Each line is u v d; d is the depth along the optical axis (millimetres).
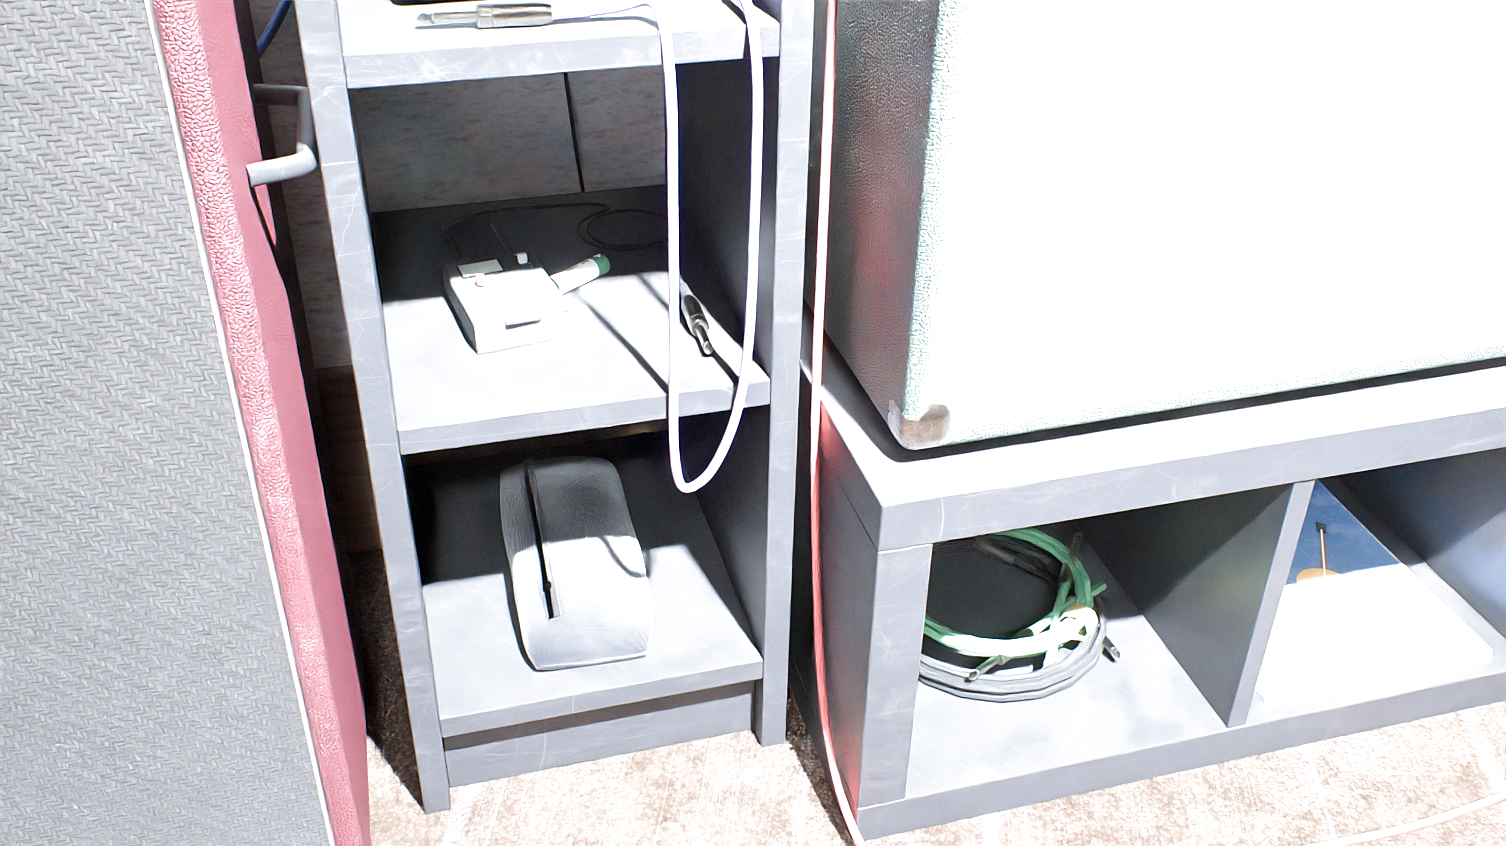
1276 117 825
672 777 1054
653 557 1127
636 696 1016
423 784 1003
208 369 722
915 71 758
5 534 741
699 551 1135
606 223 1085
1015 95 767
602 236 1067
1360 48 817
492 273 966
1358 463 939
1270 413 936
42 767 828
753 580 1029
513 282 957
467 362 911
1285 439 911
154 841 881
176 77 629
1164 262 859
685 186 1075
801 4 773
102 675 805
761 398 907
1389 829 1020
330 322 1151
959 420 864
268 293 765
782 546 977
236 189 681
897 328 839
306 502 826
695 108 1007
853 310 912
